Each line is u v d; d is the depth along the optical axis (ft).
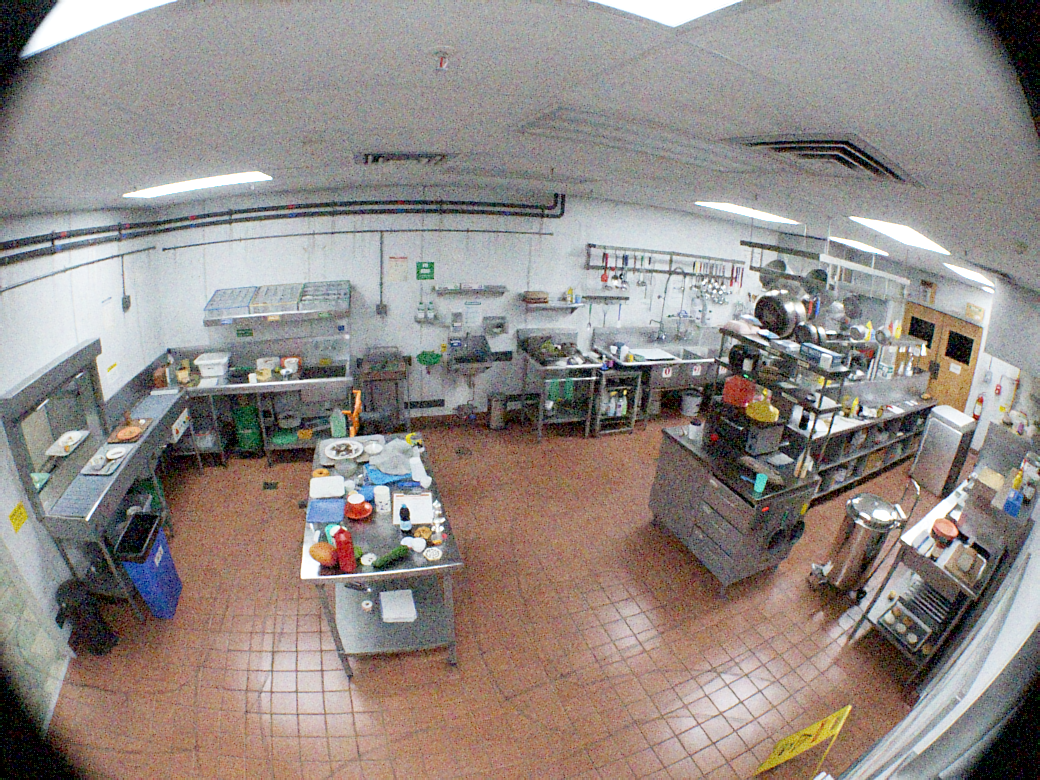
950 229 4.837
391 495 8.119
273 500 12.110
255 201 12.968
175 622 6.986
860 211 6.728
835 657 7.042
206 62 1.947
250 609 8.064
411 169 9.807
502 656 7.971
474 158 8.047
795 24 1.407
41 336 5.679
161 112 2.620
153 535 6.986
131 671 5.235
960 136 1.644
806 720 5.693
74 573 5.656
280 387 12.997
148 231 10.808
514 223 16.226
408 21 2.001
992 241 4.024
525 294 16.967
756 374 10.237
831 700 5.963
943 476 12.350
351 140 5.768
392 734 5.953
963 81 1.021
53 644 4.557
